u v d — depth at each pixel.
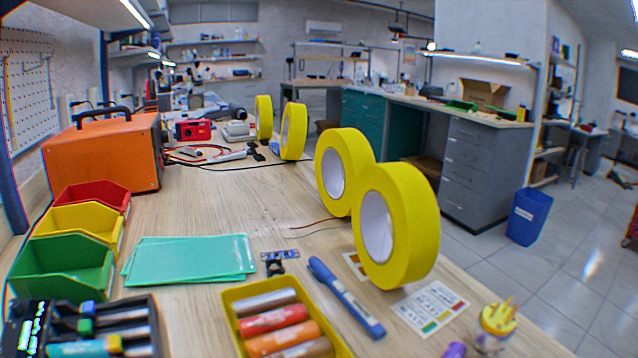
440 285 0.317
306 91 6.614
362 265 0.351
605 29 3.035
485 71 2.297
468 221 2.027
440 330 0.254
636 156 4.413
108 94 0.982
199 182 0.577
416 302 0.293
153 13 1.494
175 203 0.486
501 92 2.014
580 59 3.409
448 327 0.257
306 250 0.384
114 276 0.292
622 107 4.607
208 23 5.101
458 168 2.063
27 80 0.389
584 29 3.632
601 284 1.332
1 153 0.267
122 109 0.499
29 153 0.439
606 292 1.248
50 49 0.485
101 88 1.049
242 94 5.433
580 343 0.964
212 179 0.594
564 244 1.848
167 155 0.639
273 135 0.952
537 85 1.802
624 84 4.375
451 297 0.296
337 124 4.015
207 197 0.515
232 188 0.557
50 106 0.524
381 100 2.948
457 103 2.160
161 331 0.234
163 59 1.648
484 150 1.821
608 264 1.511
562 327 1.103
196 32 5.066
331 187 0.488
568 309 1.212
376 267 0.313
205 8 4.912
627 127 4.567
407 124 3.032
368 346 0.241
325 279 0.315
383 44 7.015
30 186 0.398
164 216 0.441
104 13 0.579
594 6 2.394
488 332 0.204
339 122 4.071
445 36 2.622
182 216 0.446
